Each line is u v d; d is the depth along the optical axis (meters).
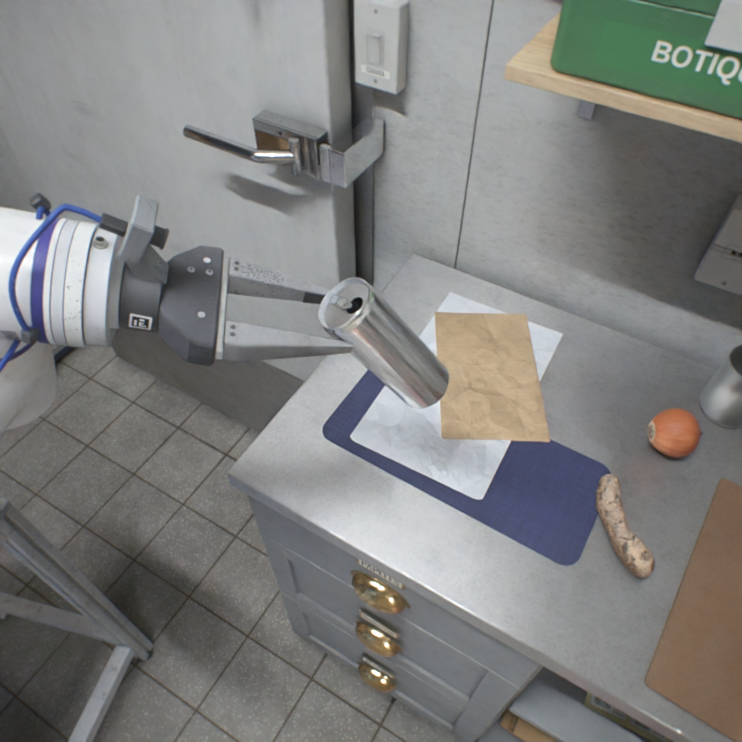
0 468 1.862
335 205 1.067
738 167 0.767
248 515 1.774
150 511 1.778
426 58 0.881
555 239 0.978
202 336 0.472
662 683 0.674
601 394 0.930
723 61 0.517
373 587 0.875
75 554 1.694
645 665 0.688
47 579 1.088
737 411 0.867
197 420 1.981
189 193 1.257
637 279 0.951
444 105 0.918
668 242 0.883
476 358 0.969
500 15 0.789
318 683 1.496
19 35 1.191
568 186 0.904
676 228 0.862
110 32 1.056
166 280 0.483
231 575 1.662
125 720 1.440
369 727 1.437
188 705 1.462
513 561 0.763
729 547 0.774
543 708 1.001
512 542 0.778
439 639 0.923
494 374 0.949
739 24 0.491
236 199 1.191
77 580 1.139
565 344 0.994
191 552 1.701
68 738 1.416
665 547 0.777
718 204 0.810
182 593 1.630
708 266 0.832
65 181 1.486
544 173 0.909
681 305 0.942
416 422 0.889
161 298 0.482
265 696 1.476
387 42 0.863
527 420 0.894
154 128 1.172
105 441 1.927
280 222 1.170
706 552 0.770
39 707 1.456
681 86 0.547
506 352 0.977
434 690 1.149
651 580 0.750
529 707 1.001
